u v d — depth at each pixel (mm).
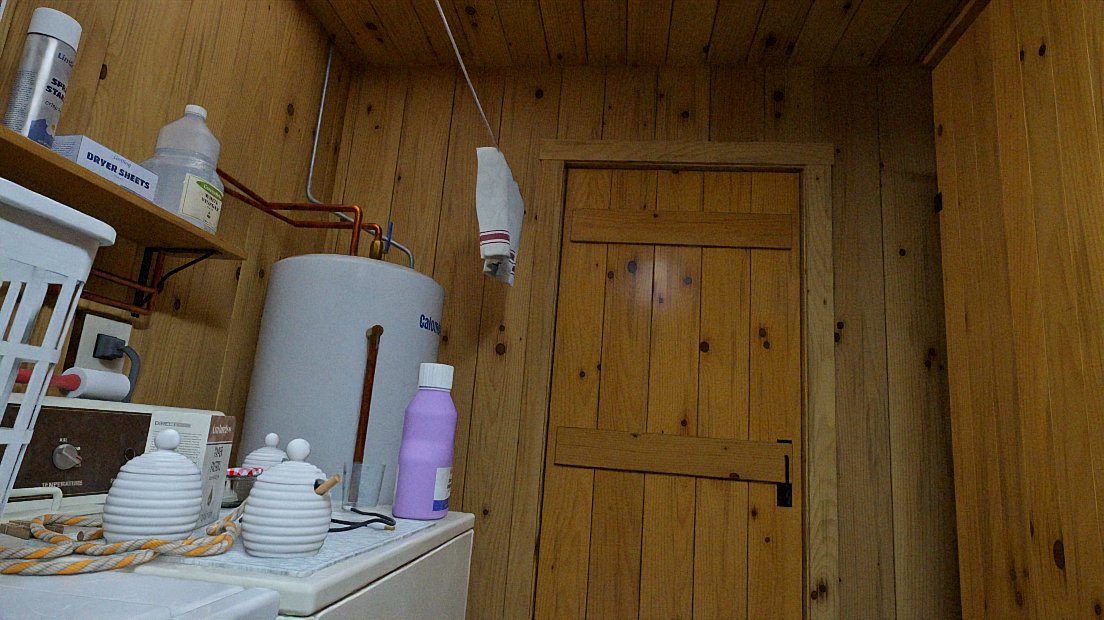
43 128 982
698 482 1926
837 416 1892
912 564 1783
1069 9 1035
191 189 1292
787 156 2069
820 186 2034
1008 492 1131
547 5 1946
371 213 2218
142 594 529
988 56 1269
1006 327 1162
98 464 1012
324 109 2169
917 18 1879
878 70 2114
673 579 1875
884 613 1765
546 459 1995
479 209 1640
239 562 653
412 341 1630
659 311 2054
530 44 2144
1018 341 1125
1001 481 1154
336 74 2241
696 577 1869
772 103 2132
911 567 1782
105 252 1295
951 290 1368
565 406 2023
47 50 991
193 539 703
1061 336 1014
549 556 1930
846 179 2046
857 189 2034
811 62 2124
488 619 1883
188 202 1286
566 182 2215
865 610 1772
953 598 1753
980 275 1257
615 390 2015
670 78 2196
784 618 1818
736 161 2086
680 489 1928
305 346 1520
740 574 1857
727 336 2011
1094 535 922
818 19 1915
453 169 2218
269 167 1860
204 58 1560
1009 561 1118
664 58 2164
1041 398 1055
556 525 1947
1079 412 965
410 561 886
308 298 1548
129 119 1339
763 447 1909
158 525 684
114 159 1122
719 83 2171
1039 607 1033
